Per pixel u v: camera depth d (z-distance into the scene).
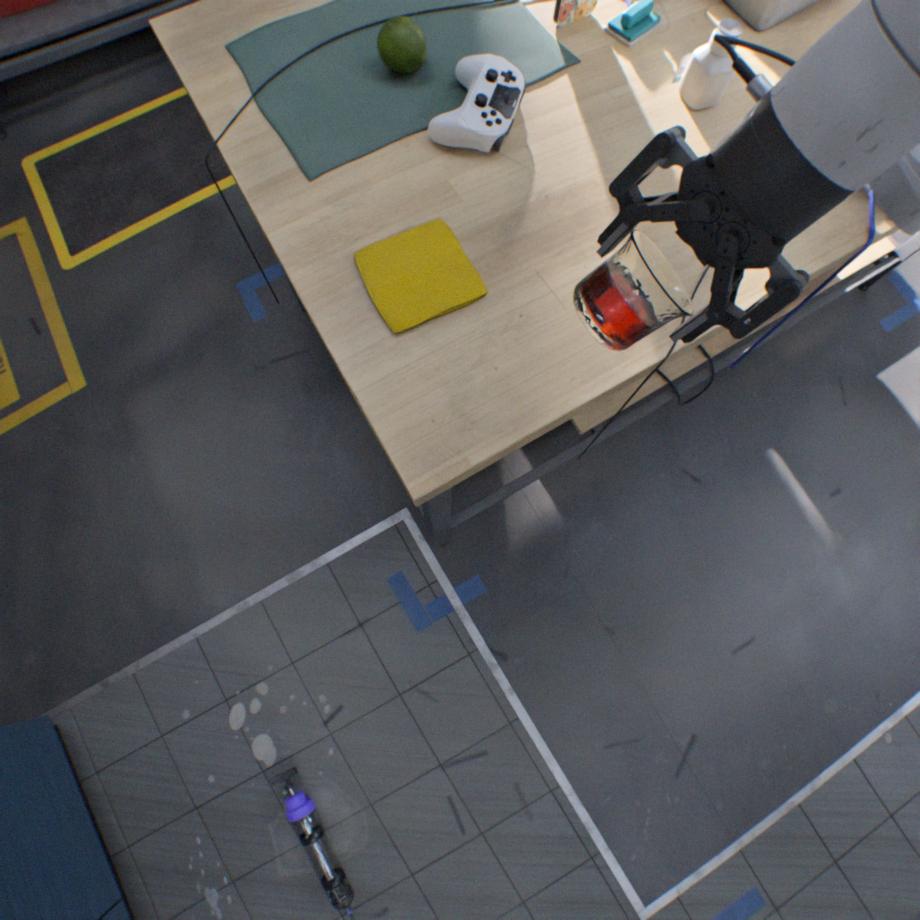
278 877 1.227
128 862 1.221
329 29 0.772
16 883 0.940
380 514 1.459
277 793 1.278
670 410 1.555
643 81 0.765
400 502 1.468
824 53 0.234
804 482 1.516
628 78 0.765
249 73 0.744
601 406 1.337
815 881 1.256
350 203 0.690
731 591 1.435
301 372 1.549
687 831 1.281
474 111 0.676
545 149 0.722
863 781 1.318
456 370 0.636
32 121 1.764
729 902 1.240
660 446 1.528
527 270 0.672
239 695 1.333
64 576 1.386
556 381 0.637
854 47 0.223
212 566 1.410
